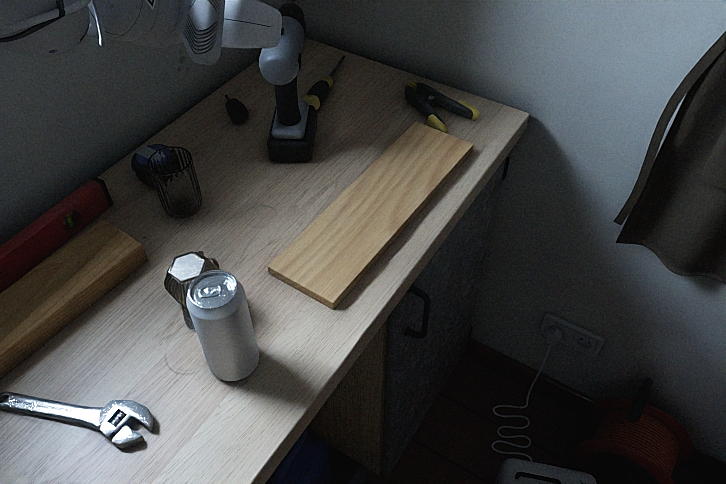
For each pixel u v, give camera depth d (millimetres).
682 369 1431
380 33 1285
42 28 438
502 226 1451
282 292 895
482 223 1302
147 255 943
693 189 1101
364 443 1442
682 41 976
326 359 820
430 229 978
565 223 1342
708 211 1083
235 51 1265
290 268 902
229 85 1246
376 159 1066
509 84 1196
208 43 596
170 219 994
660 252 1225
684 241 1154
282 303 882
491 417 1733
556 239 1385
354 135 1137
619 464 1433
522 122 1163
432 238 965
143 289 899
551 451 1667
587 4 1019
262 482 739
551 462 1647
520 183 1338
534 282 1514
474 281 1483
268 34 651
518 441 1686
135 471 720
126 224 987
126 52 1033
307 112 1087
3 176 931
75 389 792
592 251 1351
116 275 893
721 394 1415
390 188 1015
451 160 1062
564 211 1322
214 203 1019
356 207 986
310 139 1066
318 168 1076
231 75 1285
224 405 776
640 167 1157
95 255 893
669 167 1089
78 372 808
